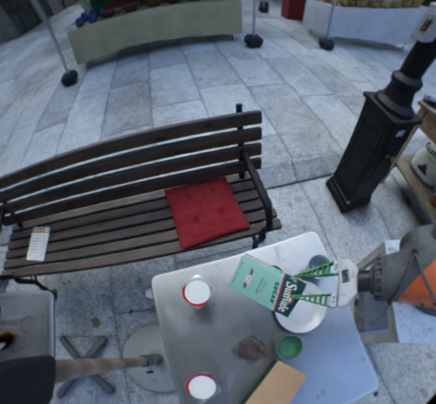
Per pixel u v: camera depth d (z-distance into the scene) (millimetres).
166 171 1168
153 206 1249
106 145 1010
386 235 1525
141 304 1364
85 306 1339
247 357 586
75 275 1466
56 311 1297
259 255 775
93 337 1217
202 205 1168
